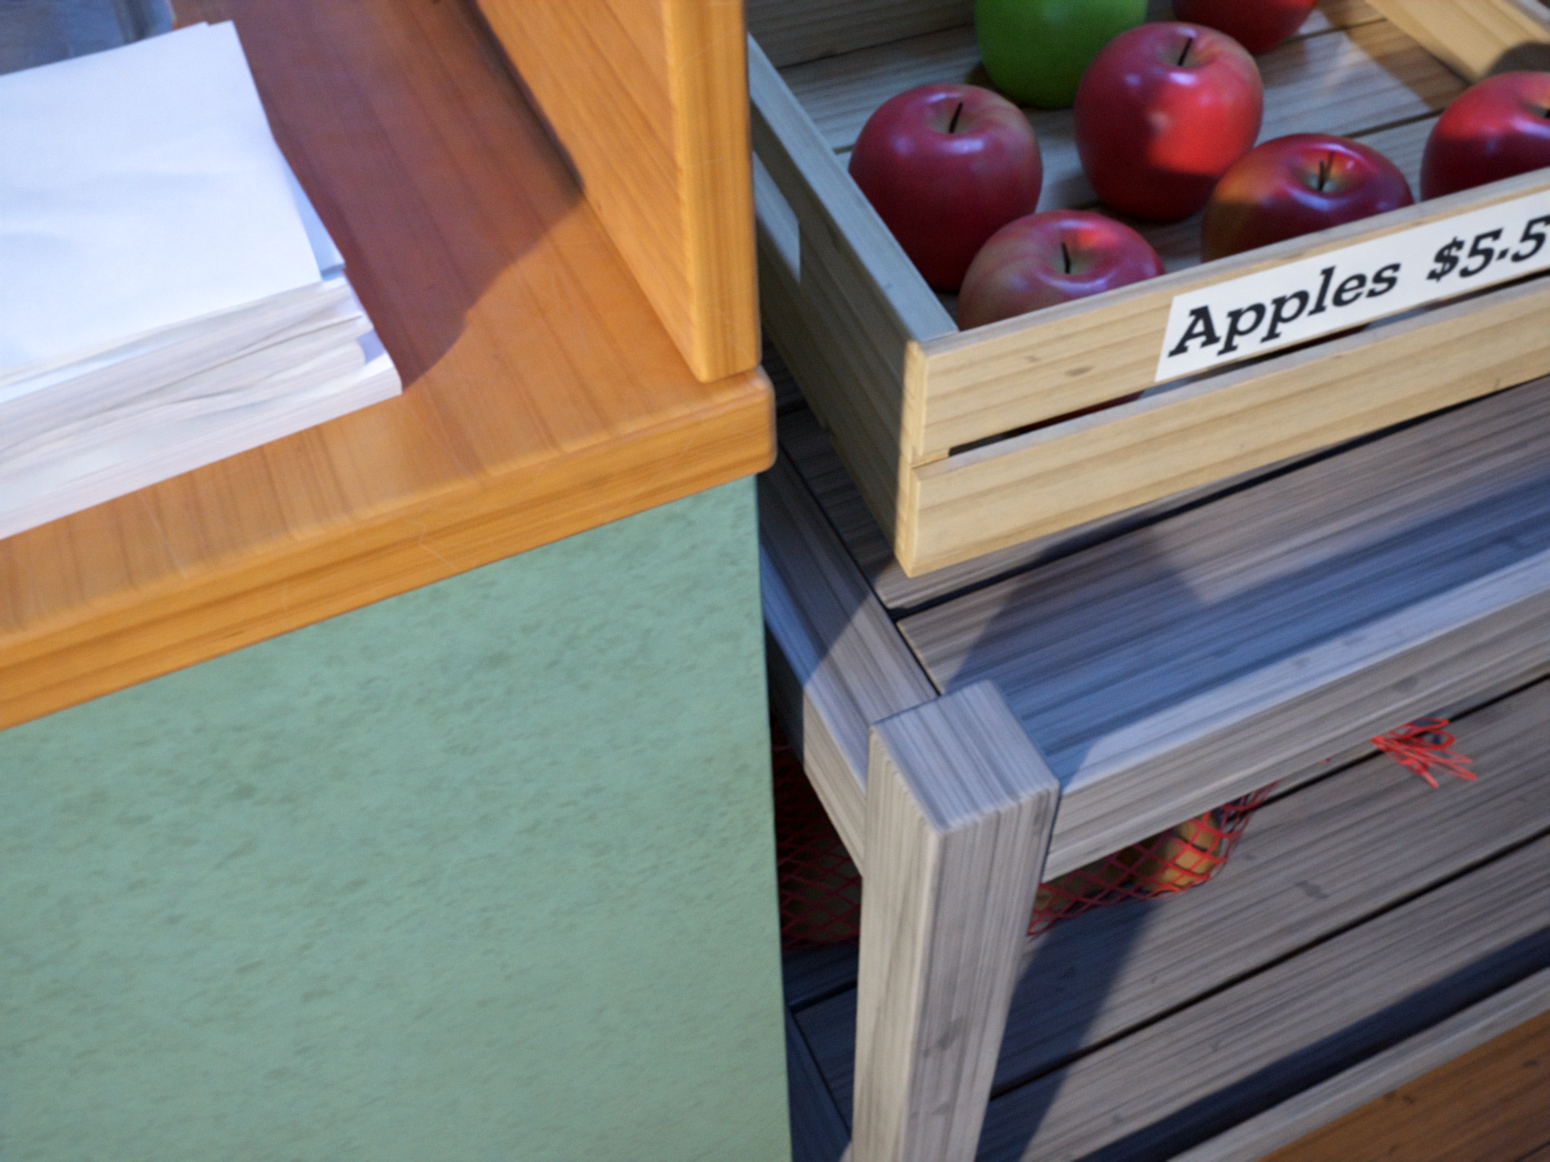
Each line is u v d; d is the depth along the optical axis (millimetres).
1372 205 507
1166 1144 901
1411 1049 900
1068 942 986
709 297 309
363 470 315
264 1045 467
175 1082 461
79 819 357
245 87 342
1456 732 1082
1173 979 968
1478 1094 1084
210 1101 478
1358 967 970
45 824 353
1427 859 1018
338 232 367
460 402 327
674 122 277
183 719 348
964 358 427
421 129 394
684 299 313
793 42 673
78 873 371
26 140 330
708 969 561
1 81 346
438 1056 521
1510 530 507
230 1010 444
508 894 463
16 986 393
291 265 300
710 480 342
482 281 353
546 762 421
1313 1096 884
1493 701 1114
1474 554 501
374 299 350
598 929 503
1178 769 427
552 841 452
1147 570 500
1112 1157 897
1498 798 1047
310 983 452
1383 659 435
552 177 379
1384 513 514
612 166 332
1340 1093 885
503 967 495
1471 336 514
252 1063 472
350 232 367
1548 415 542
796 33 670
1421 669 451
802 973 976
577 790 438
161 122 333
